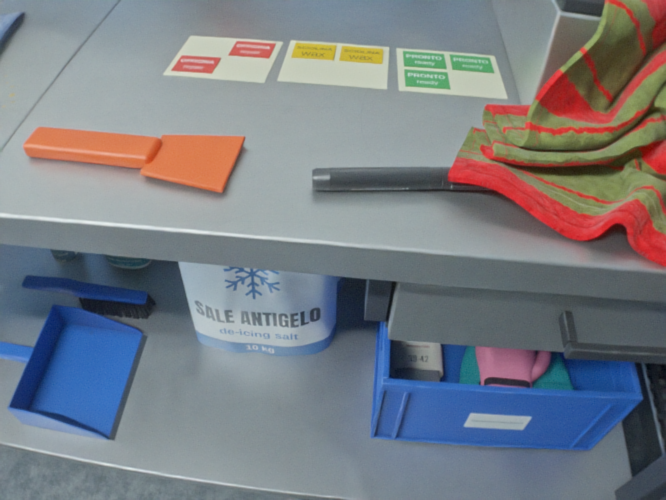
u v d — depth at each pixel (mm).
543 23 408
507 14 526
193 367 1045
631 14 359
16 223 380
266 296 940
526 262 354
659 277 351
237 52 515
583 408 812
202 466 917
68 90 481
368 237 364
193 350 1070
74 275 1187
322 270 382
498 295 431
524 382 931
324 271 382
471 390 782
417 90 477
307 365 1053
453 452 937
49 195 389
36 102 471
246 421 975
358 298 1157
